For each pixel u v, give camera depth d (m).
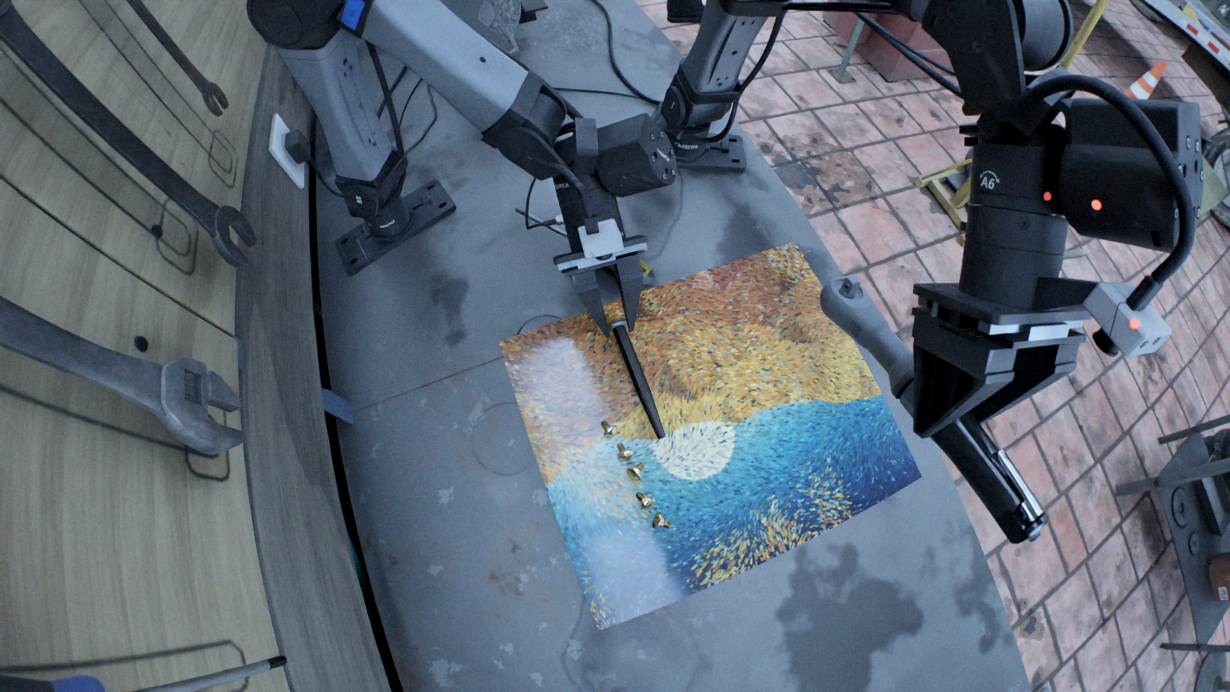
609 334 0.559
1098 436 1.304
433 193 0.666
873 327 0.333
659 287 0.602
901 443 0.518
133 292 0.229
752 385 0.552
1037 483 1.265
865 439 0.522
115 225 0.219
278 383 0.406
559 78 0.771
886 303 1.532
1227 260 1.617
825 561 0.477
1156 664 0.937
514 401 0.557
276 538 0.321
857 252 1.608
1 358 0.122
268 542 0.309
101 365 0.164
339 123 0.416
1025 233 0.195
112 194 0.218
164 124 0.282
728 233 0.635
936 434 0.286
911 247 1.616
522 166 0.439
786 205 0.653
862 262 1.592
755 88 1.948
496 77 0.368
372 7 0.287
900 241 1.626
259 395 0.368
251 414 0.347
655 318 0.587
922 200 1.703
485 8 0.623
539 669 0.446
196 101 0.332
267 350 0.403
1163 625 0.993
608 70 0.776
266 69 0.528
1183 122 0.100
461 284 0.617
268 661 0.191
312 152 1.032
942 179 1.721
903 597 0.454
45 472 0.135
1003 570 1.174
